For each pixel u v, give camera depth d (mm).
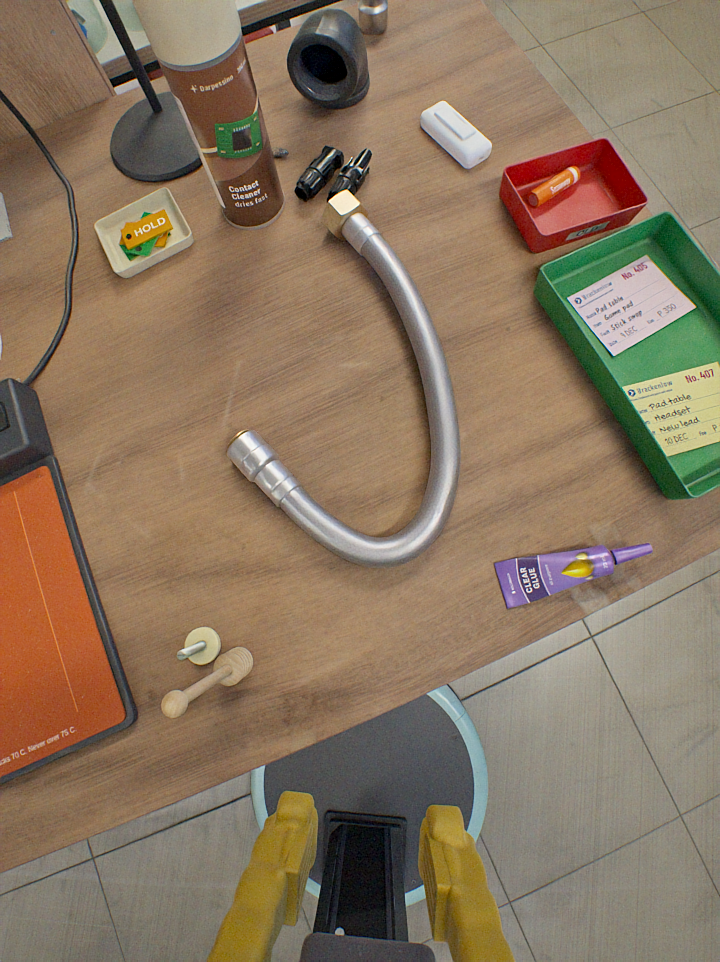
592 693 963
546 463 336
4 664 316
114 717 304
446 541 328
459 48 438
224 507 343
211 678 258
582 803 915
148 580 334
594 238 378
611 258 370
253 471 321
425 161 406
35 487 346
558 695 967
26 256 410
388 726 793
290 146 419
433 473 322
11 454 329
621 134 1298
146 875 931
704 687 950
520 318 364
